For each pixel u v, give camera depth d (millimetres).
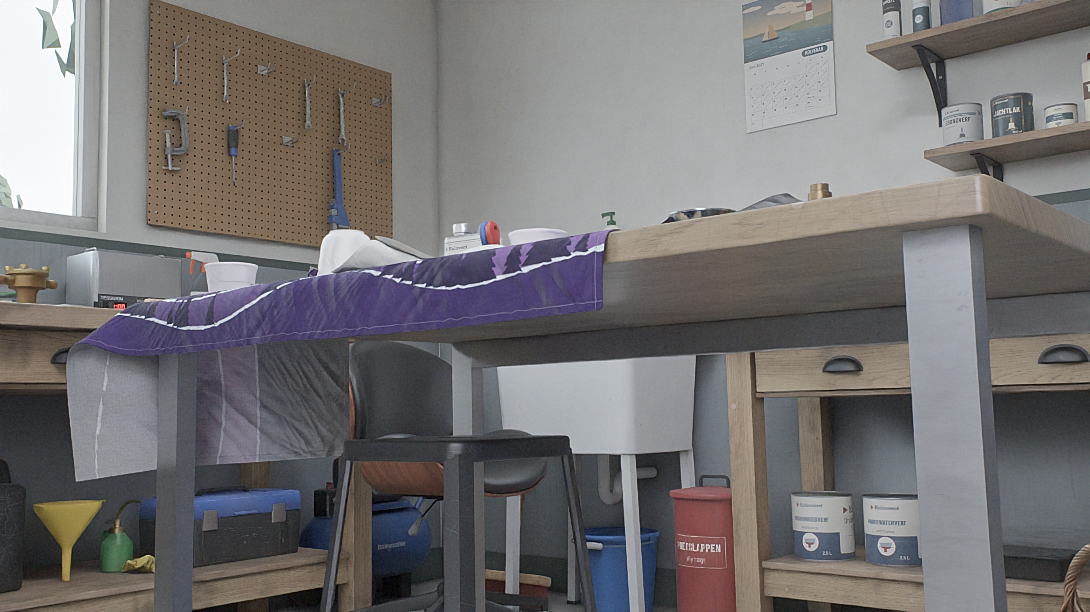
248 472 3381
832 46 3186
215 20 3500
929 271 814
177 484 1482
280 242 3652
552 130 3892
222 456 1639
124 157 3239
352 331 1176
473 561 1361
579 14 3844
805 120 3227
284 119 3680
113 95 3230
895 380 2495
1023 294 1320
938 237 811
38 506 2593
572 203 3807
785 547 3182
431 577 4058
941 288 807
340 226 3775
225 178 3478
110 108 3219
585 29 3821
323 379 1790
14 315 2316
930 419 806
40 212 3081
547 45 3935
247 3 3632
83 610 2449
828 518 2674
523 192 3965
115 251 3191
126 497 3155
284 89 3691
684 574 2929
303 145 3733
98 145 3233
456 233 1980
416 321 1111
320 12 3874
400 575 3685
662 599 3445
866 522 2640
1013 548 2512
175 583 1468
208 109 3451
